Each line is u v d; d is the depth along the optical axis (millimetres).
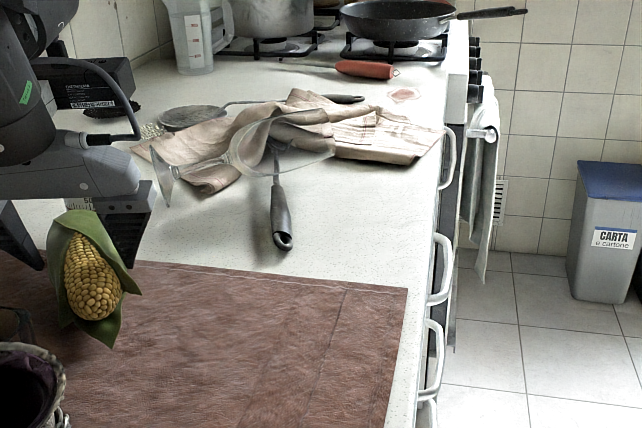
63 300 452
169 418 398
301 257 575
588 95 2001
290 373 433
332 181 724
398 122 891
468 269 2214
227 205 673
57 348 461
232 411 402
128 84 440
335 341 463
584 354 1801
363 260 568
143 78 1146
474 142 1416
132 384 426
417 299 512
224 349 457
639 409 1608
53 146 403
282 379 427
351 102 976
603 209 1861
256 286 529
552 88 2014
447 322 1447
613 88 1976
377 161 768
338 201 677
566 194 2167
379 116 892
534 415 1596
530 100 2046
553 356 1795
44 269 560
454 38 1459
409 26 1208
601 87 1982
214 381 427
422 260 566
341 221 636
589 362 1770
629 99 1982
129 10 1181
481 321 1946
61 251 479
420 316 493
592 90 1992
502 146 2135
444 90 1043
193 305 506
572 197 2168
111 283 462
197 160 781
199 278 542
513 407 1622
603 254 1932
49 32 388
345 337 466
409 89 1051
